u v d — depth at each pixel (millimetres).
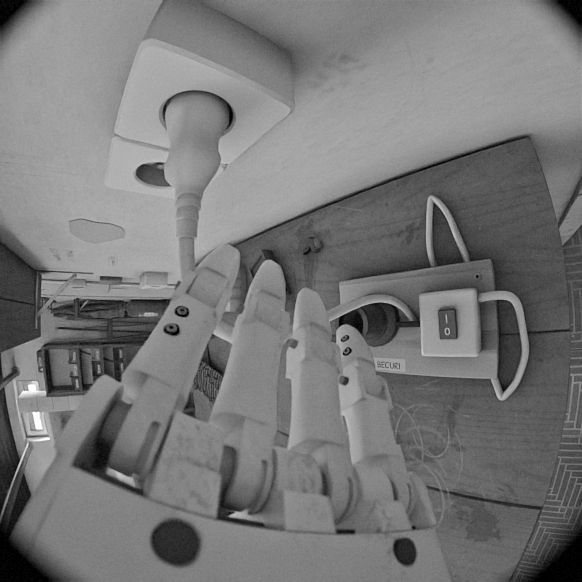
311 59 128
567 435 529
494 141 193
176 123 106
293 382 70
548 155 192
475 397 203
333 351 81
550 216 158
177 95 102
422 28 96
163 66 80
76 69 98
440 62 118
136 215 353
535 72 100
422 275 241
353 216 329
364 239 315
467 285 206
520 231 181
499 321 194
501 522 147
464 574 150
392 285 266
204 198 327
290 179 294
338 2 87
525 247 177
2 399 1756
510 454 164
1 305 348
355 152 239
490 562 135
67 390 2403
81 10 62
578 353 560
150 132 122
